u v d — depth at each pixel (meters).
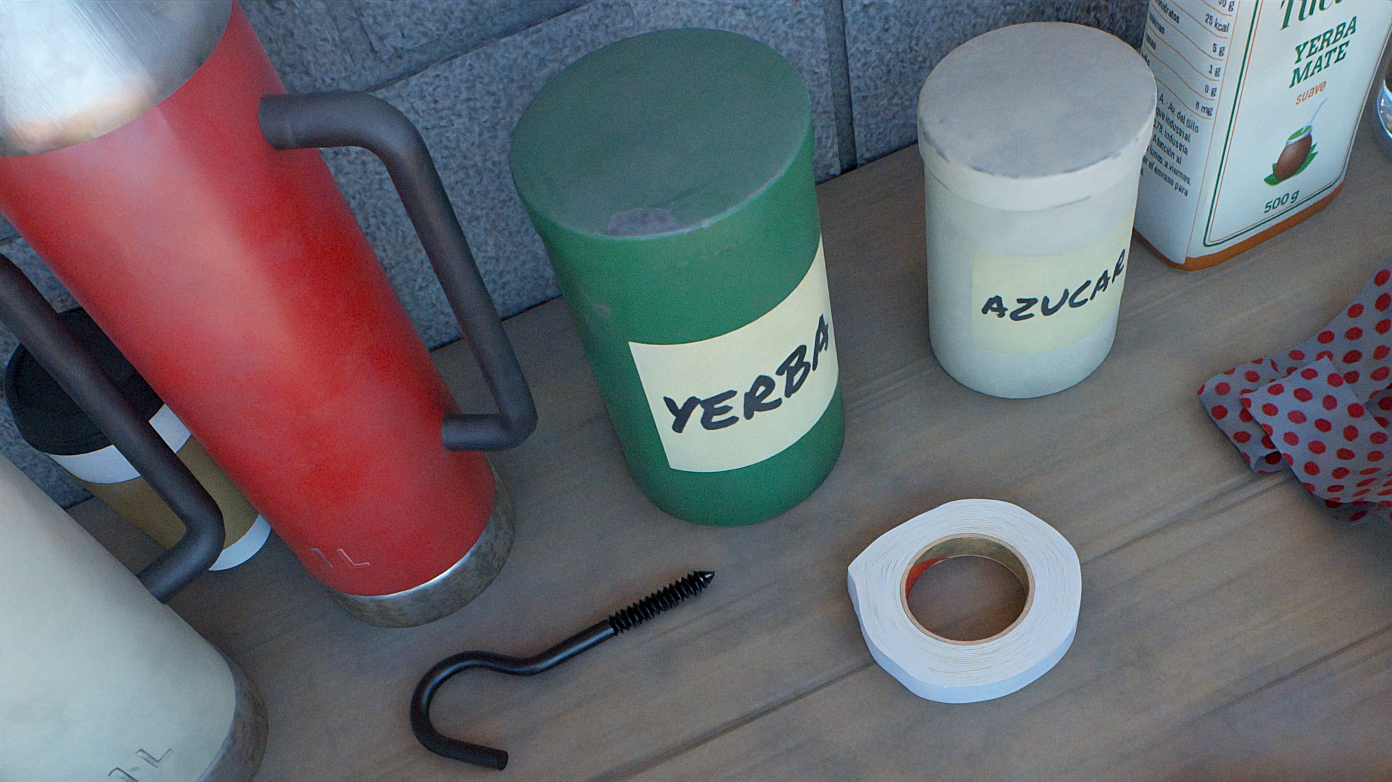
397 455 0.430
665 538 0.507
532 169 0.387
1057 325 0.477
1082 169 0.412
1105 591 0.468
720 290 0.394
